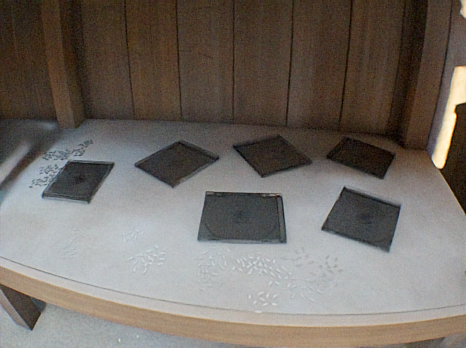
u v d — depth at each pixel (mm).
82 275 448
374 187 651
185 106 894
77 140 823
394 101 808
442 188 642
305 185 659
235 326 404
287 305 419
